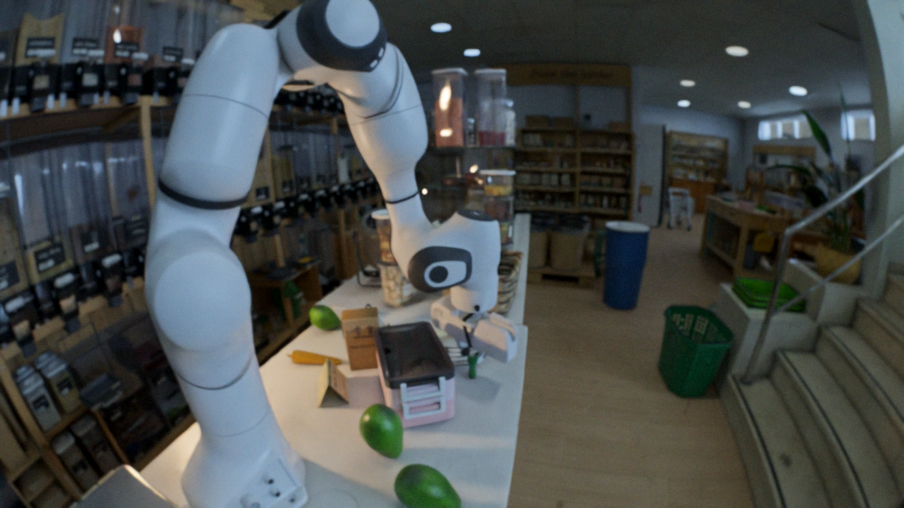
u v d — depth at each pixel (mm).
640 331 2368
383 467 483
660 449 1293
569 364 2078
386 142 457
